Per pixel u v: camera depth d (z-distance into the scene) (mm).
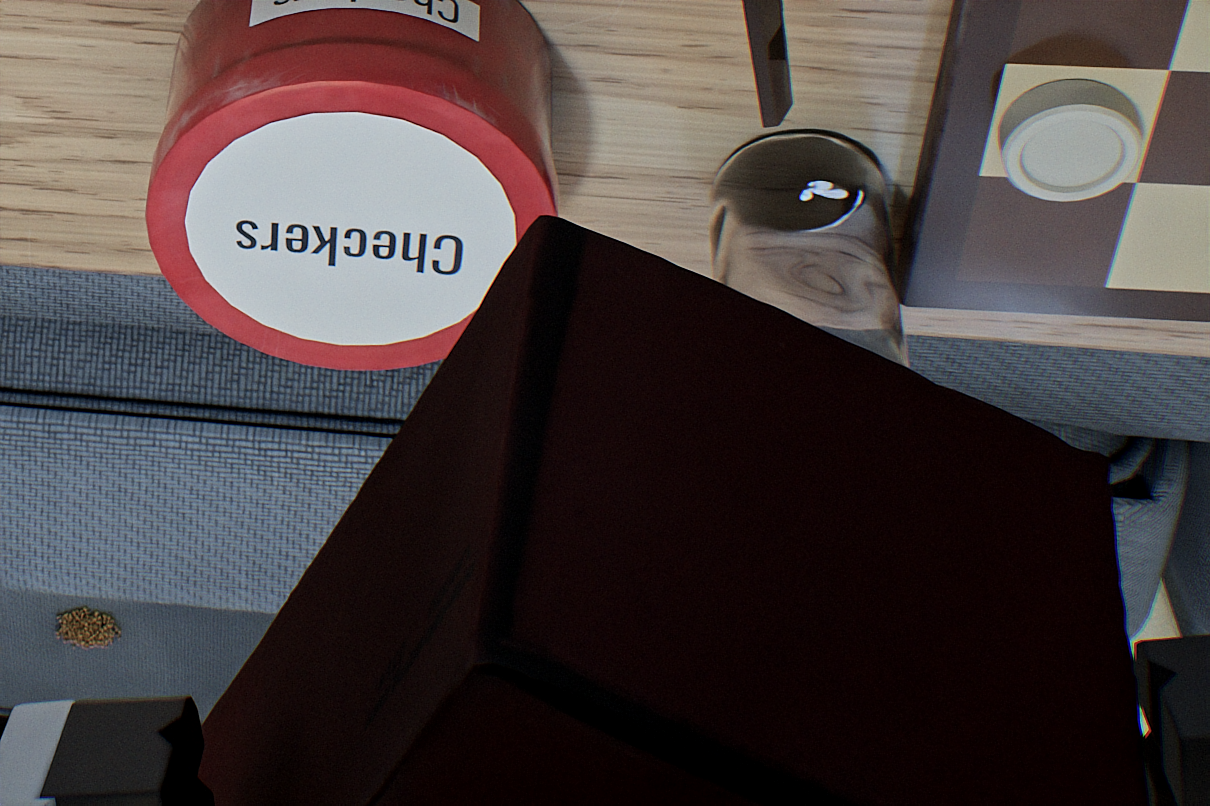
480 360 210
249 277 590
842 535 197
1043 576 201
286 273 588
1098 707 192
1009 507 206
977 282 616
